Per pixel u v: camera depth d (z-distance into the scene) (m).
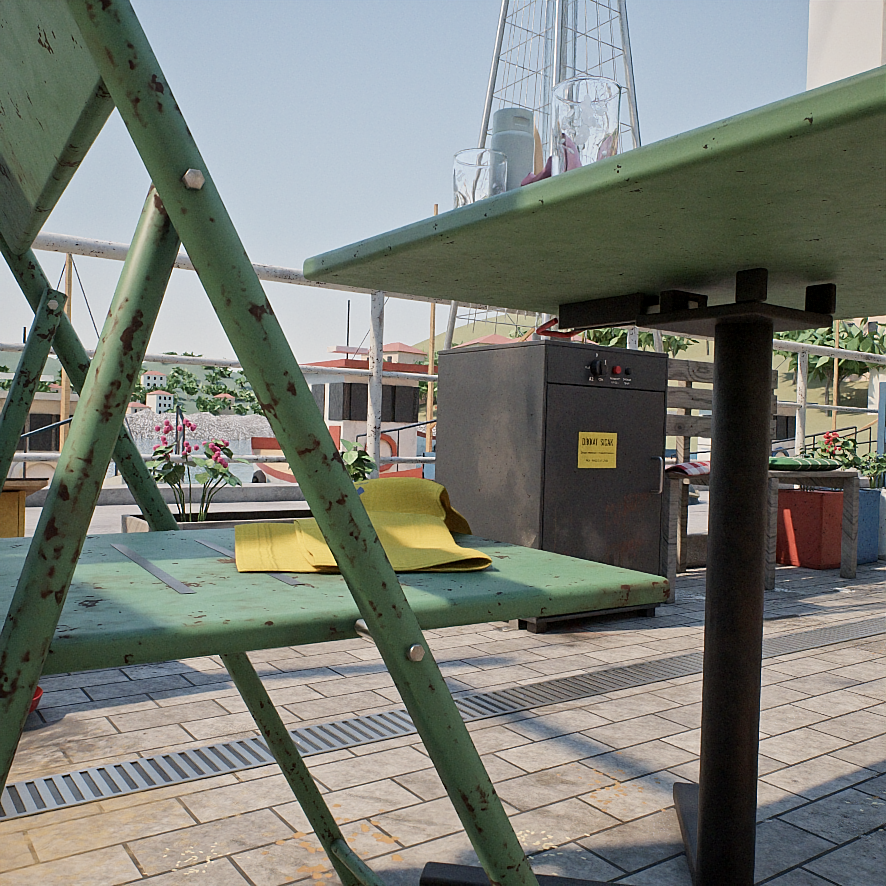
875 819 1.224
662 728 1.582
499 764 1.386
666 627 2.430
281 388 0.334
